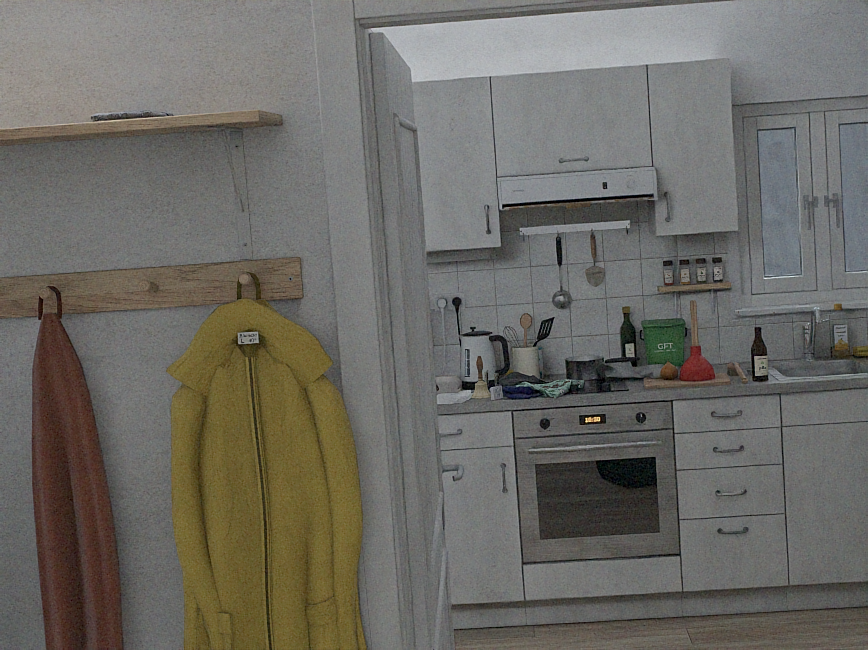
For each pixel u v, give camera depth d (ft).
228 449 8.347
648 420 18.798
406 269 9.315
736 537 18.896
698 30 20.118
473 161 19.368
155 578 8.719
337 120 8.343
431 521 10.512
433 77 20.350
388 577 8.606
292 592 8.411
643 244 20.429
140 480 8.662
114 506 8.685
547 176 18.889
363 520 8.577
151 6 8.370
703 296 20.465
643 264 20.458
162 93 8.419
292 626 8.425
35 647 8.798
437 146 19.370
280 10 8.339
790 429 18.720
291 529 8.375
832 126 20.365
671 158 19.245
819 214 20.495
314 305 8.506
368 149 8.400
